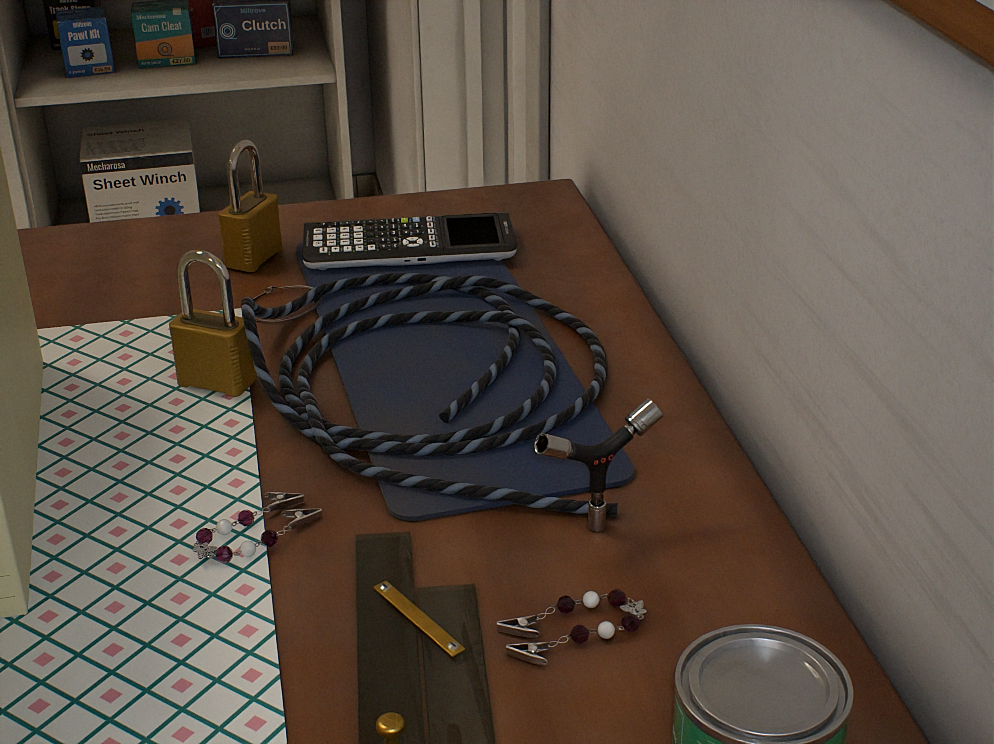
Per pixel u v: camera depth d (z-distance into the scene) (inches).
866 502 34.03
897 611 33.00
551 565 36.21
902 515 32.17
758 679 28.44
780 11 35.85
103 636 33.98
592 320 47.30
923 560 31.38
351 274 50.08
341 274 50.09
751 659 29.00
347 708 31.93
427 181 105.35
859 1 31.40
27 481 37.75
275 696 32.15
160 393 43.50
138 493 39.00
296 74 117.39
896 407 31.85
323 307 48.00
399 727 30.35
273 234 51.36
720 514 37.97
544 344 44.70
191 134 134.93
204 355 42.81
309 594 35.36
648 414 36.31
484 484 39.02
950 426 29.46
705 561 36.26
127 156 121.79
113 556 36.62
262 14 119.60
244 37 120.43
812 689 28.23
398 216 54.64
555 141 62.17
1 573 33.94
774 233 37.94
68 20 115.25
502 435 40.42
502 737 31.10
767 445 40.28
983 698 29.37
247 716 31.62
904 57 29.63
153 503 38.59
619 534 37.28
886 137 30.85
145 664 33.12
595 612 34.62
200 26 122.89
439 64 101.13
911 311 30.61
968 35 25.31
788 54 35.65
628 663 33.06
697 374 45.92
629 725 31.36
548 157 63.63
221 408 42.71
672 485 39.14
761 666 28.76
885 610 33.65
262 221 50.50
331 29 116.80
